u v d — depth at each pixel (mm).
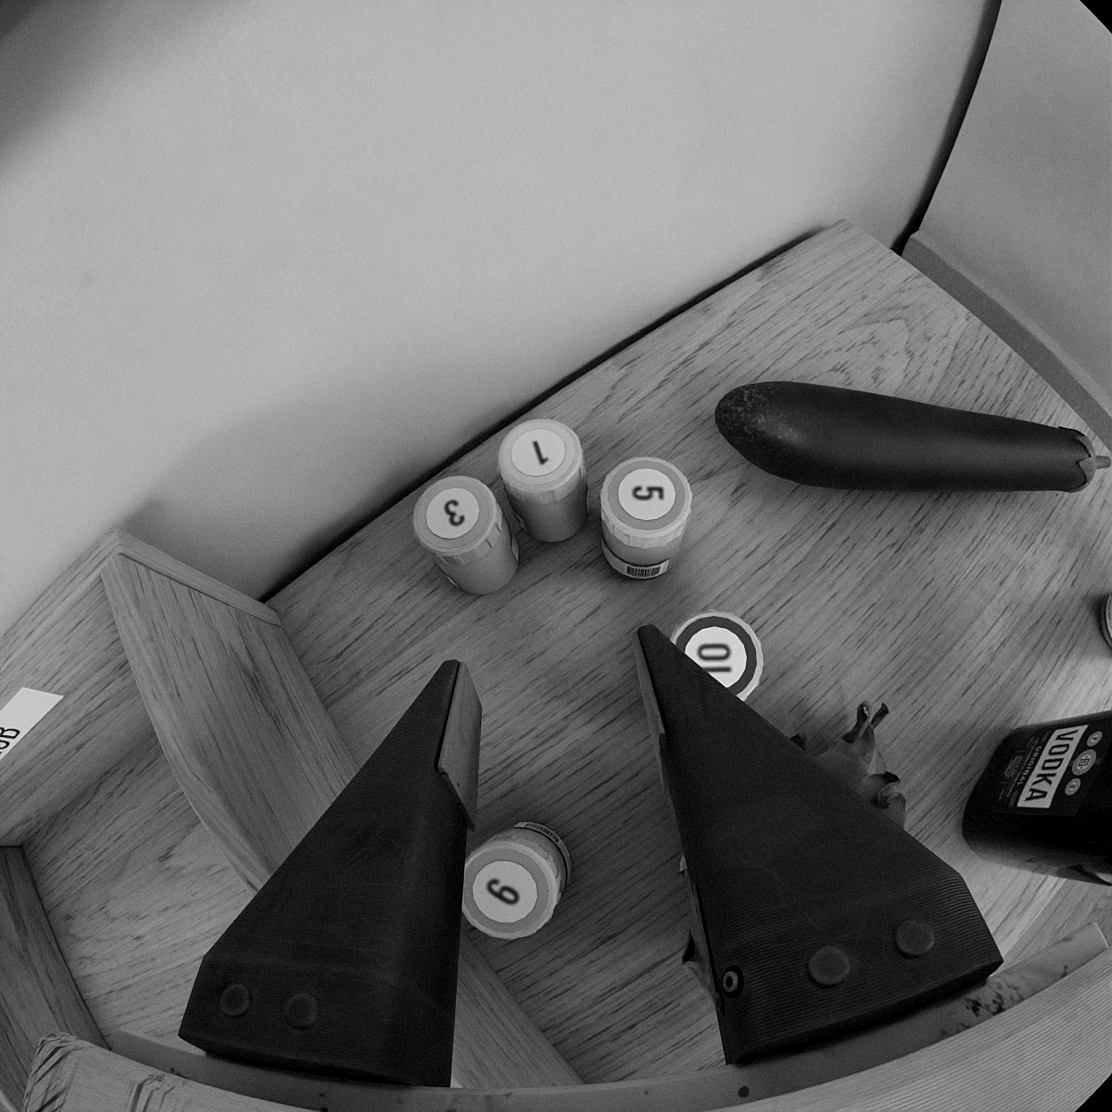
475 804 97
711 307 290
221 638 188
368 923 58
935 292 277
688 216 252
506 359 263
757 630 225
